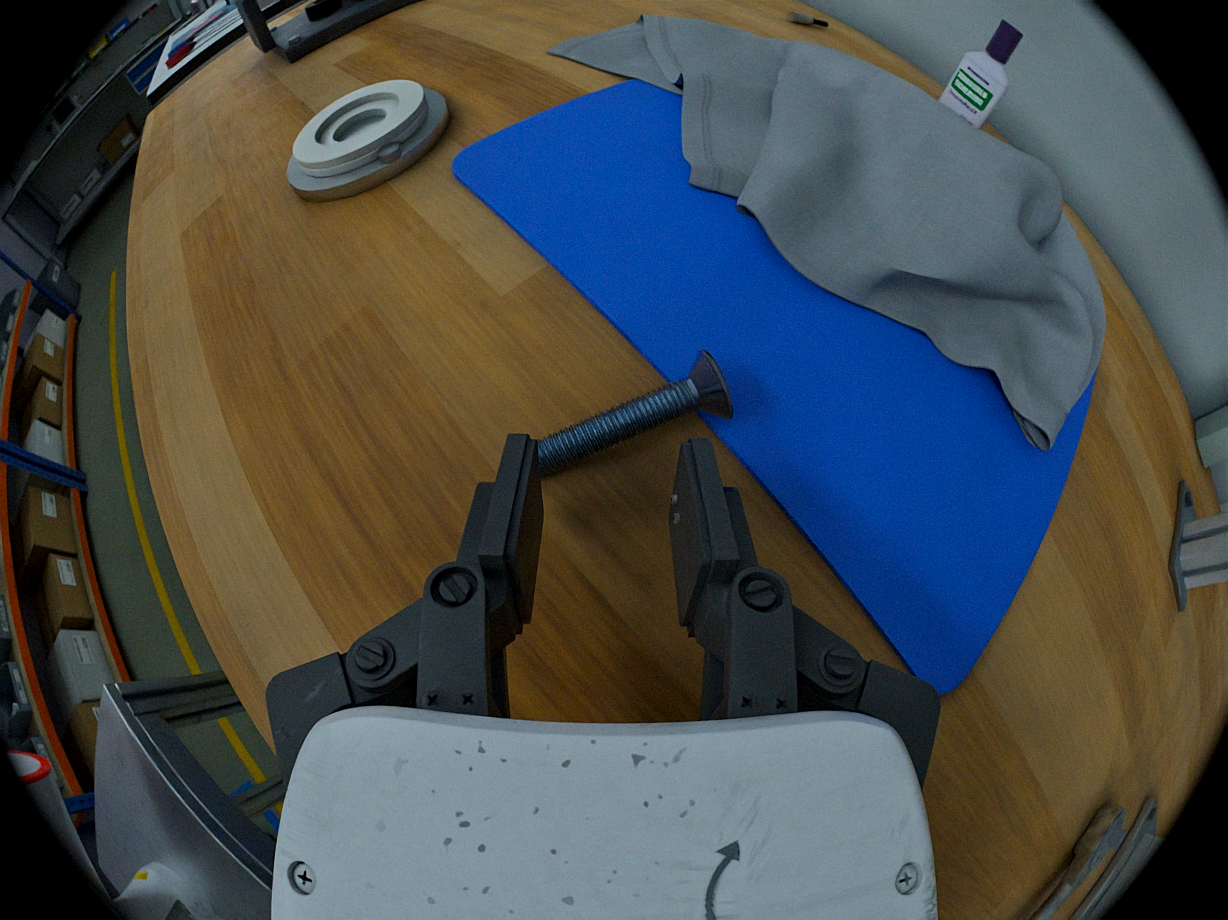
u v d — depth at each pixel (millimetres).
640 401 138
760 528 146
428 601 78
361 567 138
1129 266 203
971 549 141
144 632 867
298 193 177
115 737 167
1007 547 142
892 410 155
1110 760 110
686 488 107
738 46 218
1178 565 134
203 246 176
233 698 345
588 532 144
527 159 182
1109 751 112
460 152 183
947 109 134
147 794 158
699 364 135
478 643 73
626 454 151
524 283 167
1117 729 115
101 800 137
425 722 56
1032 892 89
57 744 311
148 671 834
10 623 343
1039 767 117
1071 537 147
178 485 141
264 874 166
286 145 198
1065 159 204
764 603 81
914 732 64
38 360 789
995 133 244
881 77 158
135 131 1302
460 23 241
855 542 142
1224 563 88
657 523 145
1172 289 160
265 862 180
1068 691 127
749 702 66
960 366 162
